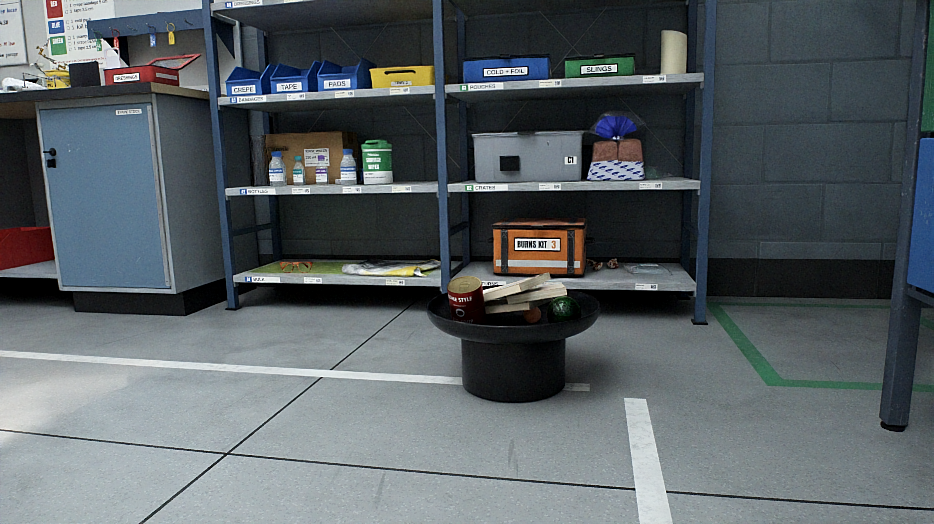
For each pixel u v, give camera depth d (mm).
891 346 1163
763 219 2280
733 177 2277
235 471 1088
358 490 1018
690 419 1261
